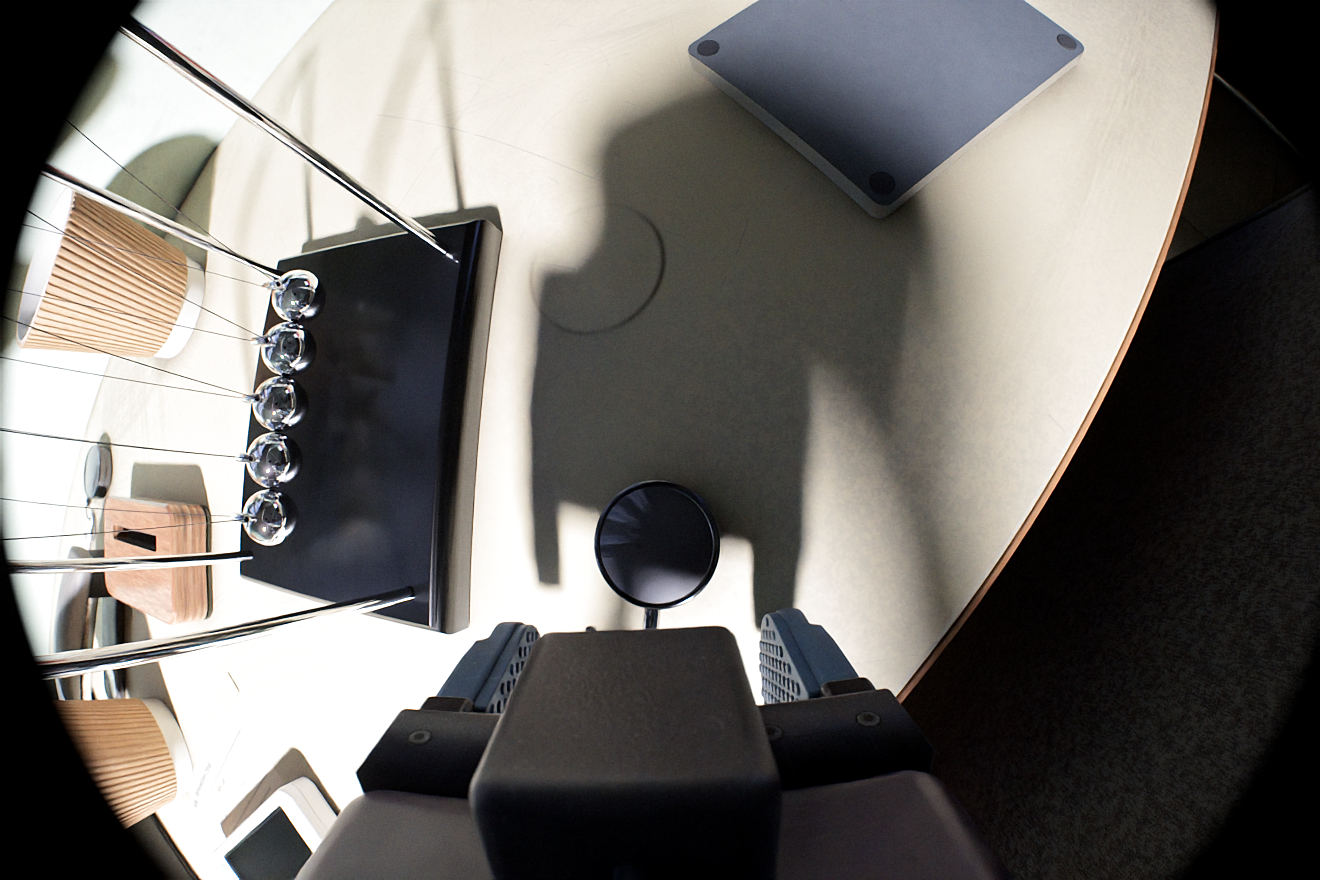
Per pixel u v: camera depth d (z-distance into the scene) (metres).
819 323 0.176
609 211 0.198
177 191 0.275
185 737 0.217
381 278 0.193
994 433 0.159
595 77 0.211
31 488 0.245
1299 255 0.122
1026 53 0.161
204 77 0.078
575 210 0.201
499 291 0.203
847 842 0.051
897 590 0.159
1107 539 0.202
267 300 0.236
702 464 0.177
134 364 0.269
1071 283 0.159
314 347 0.170
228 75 0.255
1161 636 0.140
